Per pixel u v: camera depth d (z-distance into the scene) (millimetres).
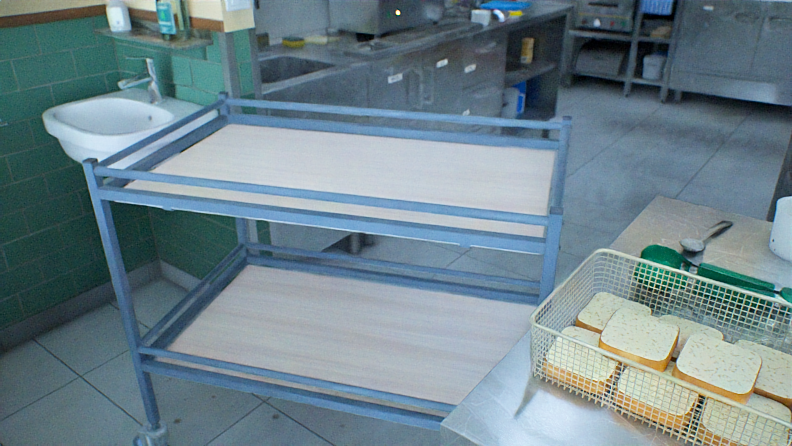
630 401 715
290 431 1904
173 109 2023
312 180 1500
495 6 3777
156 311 2481
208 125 1808
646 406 704
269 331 1789
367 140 1757
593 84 5617
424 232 1216
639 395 690
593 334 818
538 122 1655
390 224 1231
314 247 2561
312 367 1647
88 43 2195
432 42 2818
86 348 2274
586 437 691
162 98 2082
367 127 1790
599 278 987
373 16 2848
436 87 2954
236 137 1788
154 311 2481
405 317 1846
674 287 929
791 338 782
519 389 761
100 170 1377
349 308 1890
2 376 2140
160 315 2456
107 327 2388
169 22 1860
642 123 4593
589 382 741
